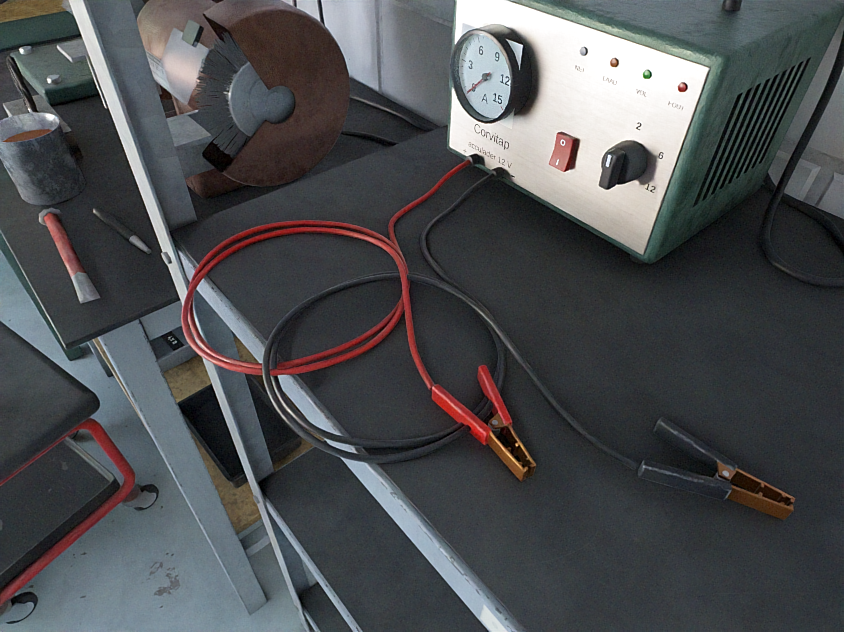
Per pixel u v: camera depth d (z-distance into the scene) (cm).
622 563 28.4
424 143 58.8
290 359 37.5
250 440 70.1
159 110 42.1
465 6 45.2
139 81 40.2
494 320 38.8
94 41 35.0
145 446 138.9
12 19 109.2
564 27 39.3
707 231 48.6
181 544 121.9
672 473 30.7
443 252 45.9
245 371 35.8
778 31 35.8
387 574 67.1
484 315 39.0
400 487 31.1
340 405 34.9
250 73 58.1
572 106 41.7
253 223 48.3
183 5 64.6
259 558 120.1
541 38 41.1
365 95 95.3
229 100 58.4
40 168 67.7
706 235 48.2
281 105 61.1
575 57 39.7
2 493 119.9
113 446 111.3
